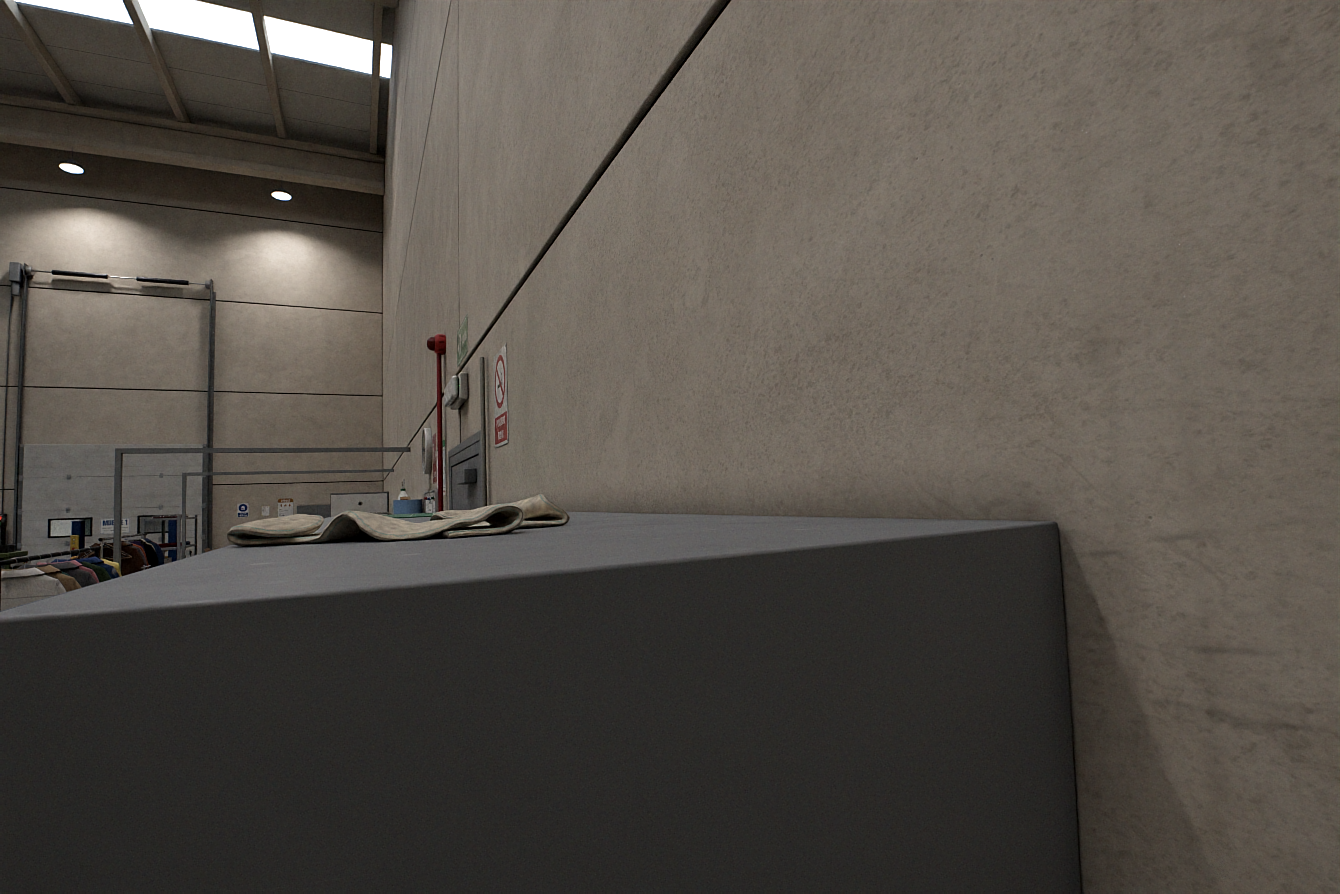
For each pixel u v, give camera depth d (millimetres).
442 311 3331
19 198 11705
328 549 394
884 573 306
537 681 226
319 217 14156
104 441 12051
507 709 220
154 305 12604
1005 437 407
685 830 247
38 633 165
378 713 202
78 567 3889
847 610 293
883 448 505
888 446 500
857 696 292
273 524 462
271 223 13702
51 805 163
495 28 2006
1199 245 308
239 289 13325
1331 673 262
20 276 11533
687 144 807
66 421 11800
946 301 449
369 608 204
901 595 310
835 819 281
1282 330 278
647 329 923
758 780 264
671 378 852
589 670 235
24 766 161
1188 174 311
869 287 518
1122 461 342
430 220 3963
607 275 1073
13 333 11524
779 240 630
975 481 428
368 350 14408
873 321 514
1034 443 389
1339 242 259
